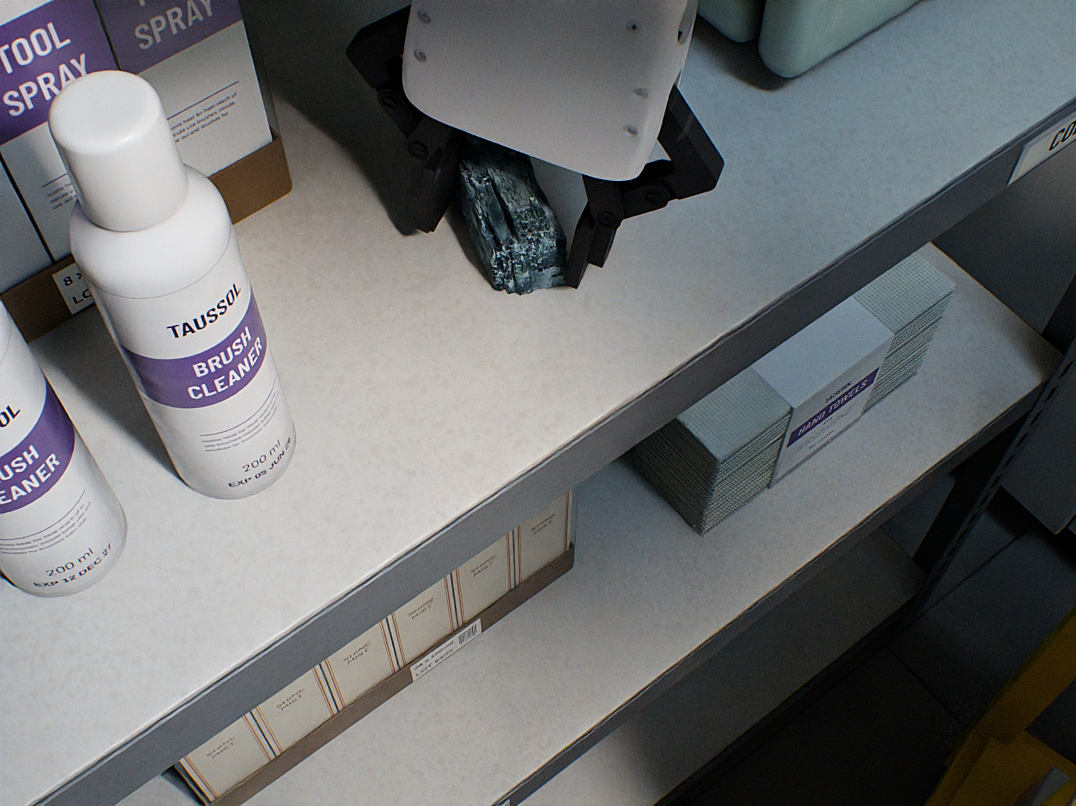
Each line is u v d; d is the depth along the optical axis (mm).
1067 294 1040
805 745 1455
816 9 584
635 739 1360
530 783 914
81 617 503
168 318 421
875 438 1039
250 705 521
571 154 501
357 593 510
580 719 926
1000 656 1504
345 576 510
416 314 573
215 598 506
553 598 973
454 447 539
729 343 571
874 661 1504
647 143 488
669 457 962
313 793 902
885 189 606
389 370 559
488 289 580
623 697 933
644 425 576
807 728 1465
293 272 586
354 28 665
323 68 651
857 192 605
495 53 472
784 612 1430
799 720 1469
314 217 602
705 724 1367
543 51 464
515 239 556
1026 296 1316
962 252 1360
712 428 908
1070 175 1182
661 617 964
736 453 907
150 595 507
